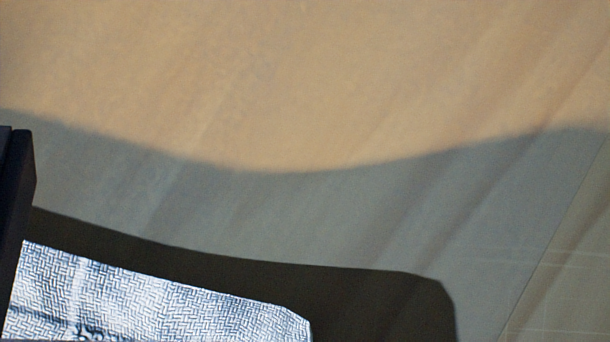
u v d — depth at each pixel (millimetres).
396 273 293
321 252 294
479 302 291
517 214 297
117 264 292
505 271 293
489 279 293
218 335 280
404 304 291
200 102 304
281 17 310
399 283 292
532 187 299
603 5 312
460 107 304
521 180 299
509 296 292
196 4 310
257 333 279
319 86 305
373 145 301
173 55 307
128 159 299
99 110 303
